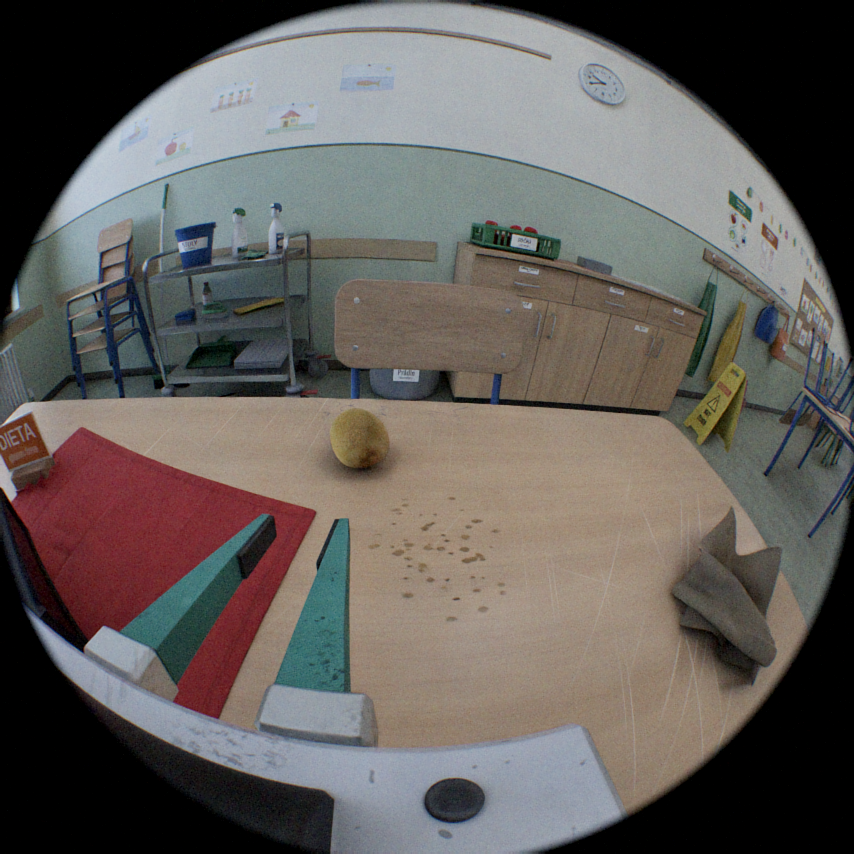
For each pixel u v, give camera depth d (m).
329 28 0.734
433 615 0.185
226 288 1.698
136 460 0.253
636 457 0.336
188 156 1.123
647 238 1.660
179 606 0.059
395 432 0.334
